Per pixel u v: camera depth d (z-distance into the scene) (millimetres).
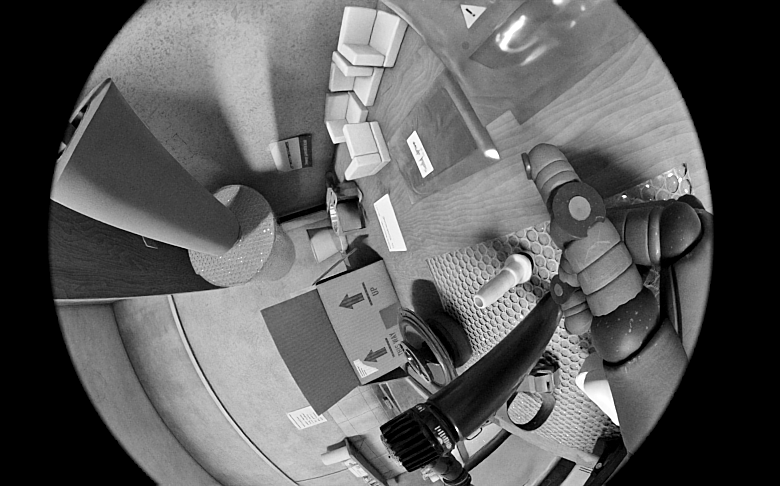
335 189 418
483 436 797
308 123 393
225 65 156
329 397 306
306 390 284
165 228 135
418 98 182
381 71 206
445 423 57
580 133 67
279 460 762
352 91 294
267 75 220
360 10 130
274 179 564
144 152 74
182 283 398
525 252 129
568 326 53
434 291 288
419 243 286
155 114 134
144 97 92
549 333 85
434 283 282
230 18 90
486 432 810
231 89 205
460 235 204
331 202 476
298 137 421
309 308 359
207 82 162
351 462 834
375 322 409
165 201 120
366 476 842
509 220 142
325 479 807
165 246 353
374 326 407
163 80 99
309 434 933
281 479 676
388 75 205
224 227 274
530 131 98
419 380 744
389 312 423
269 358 1007
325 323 371
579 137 68
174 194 132
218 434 655
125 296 154
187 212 164
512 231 142
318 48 211
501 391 64
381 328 410
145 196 89
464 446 737
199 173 339
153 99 110
